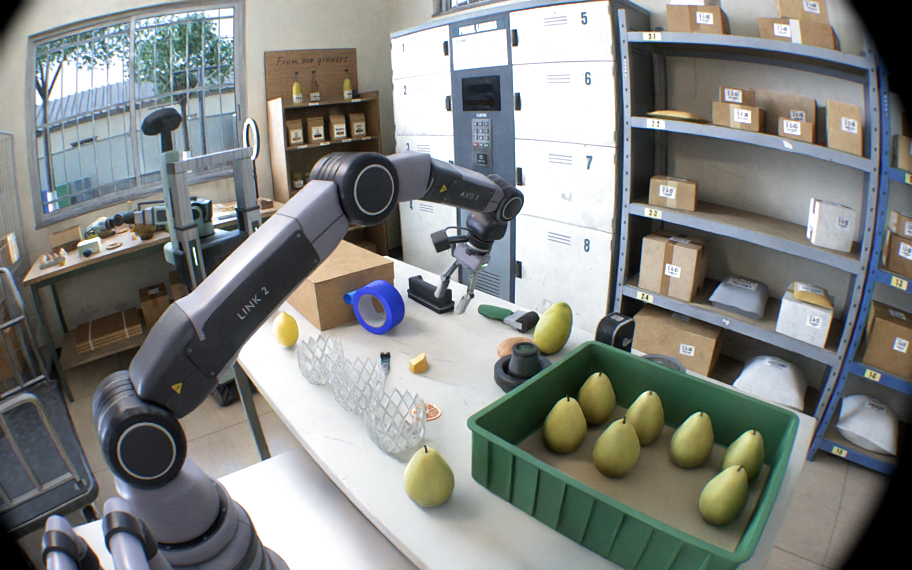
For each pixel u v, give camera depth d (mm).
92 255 2024
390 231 4165
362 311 1069
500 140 2417
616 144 1895
